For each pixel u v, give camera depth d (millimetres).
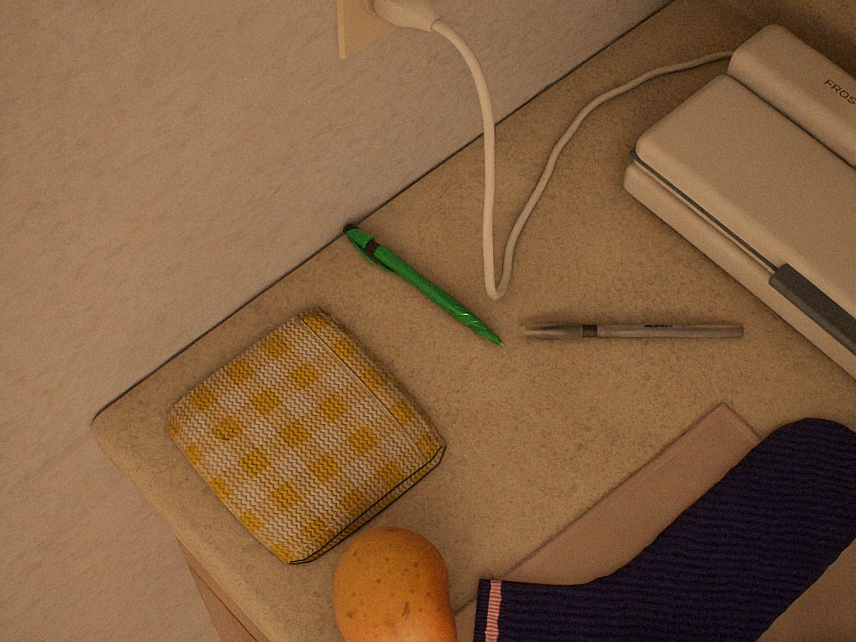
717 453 763
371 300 820
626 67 941
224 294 793
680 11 977
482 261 839
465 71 826
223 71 641
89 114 587
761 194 793
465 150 891
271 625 703
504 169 882
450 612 662
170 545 988
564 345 805
